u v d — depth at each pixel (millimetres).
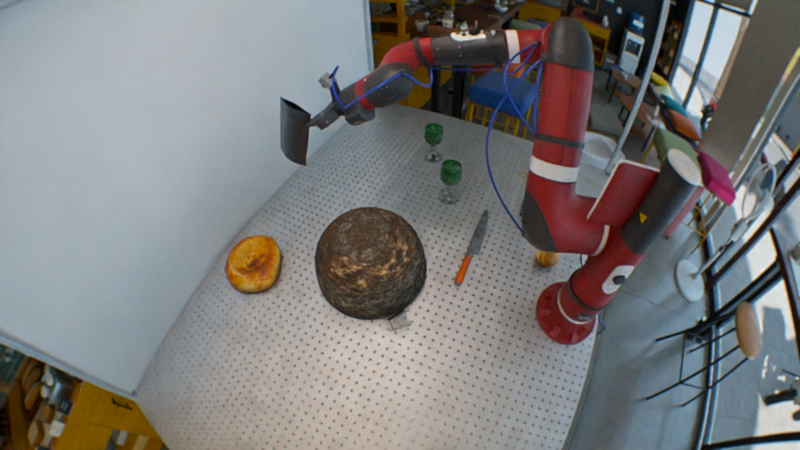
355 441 630
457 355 775
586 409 1242
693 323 1426
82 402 442
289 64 938
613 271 561
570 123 495
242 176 957
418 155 1263
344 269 756
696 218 2026
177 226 748
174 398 633
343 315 850
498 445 613
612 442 1080
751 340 614
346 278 756
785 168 682
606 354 1423
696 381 1151
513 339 794
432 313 852
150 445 857
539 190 577
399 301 816
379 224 824
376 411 683
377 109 1499
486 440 625
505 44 600
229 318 828
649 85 2921
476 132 1365
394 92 631
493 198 1113
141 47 401
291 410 672
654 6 2610
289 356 768
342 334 814
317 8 906
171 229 727
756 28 706
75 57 228
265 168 1052
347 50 1192
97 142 392
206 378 697
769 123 830
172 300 782
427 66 718
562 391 686
